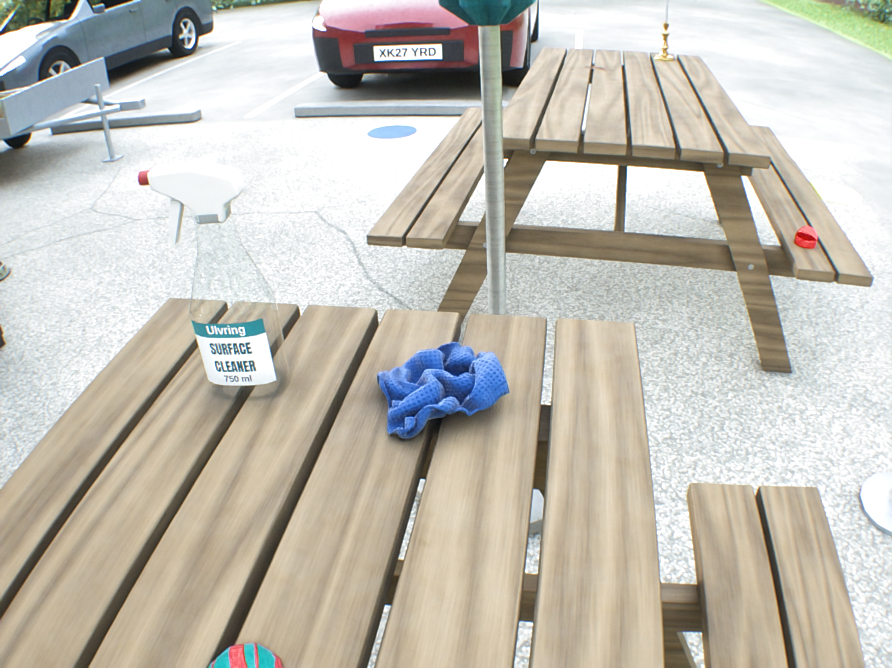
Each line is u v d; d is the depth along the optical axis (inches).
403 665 19.32
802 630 30.47
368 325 36.46
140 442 28.70
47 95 164.22
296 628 20.56
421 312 37.17
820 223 73.75
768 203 79.11
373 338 35.28
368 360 33.48
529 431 28.40
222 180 25.95
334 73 199.81
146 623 20.54
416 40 185.42
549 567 22.29
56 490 26.01
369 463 27.20
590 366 32.13
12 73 221.70
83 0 258.23
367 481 26.33
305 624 20.69
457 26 181.59
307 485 26.24
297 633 20.39
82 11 256.67
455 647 19.81
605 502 24.68
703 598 33.47
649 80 87.80
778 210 77.17
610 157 70.48
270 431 29.14
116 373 33.43
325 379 32.28
